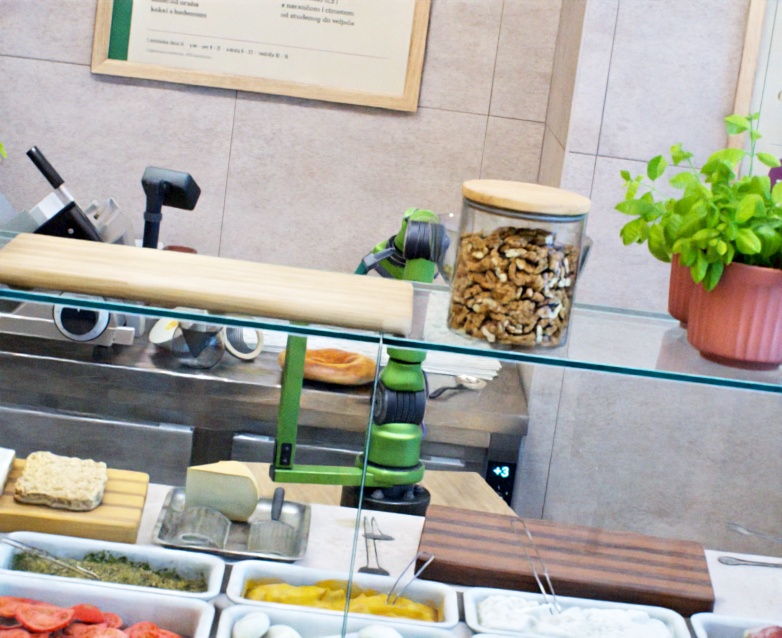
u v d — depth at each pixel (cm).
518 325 220.9
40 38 449.1
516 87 452.5
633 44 397.9
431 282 351.3
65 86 451.8
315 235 460.1
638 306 410.3
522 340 221.4
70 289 220.2
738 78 397.9
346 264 461.7
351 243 460.6
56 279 220.0
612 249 407.5
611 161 403.4
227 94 452.6
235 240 460.2
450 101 453.2
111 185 457.1
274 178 457.0
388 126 454.4
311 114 453.7
